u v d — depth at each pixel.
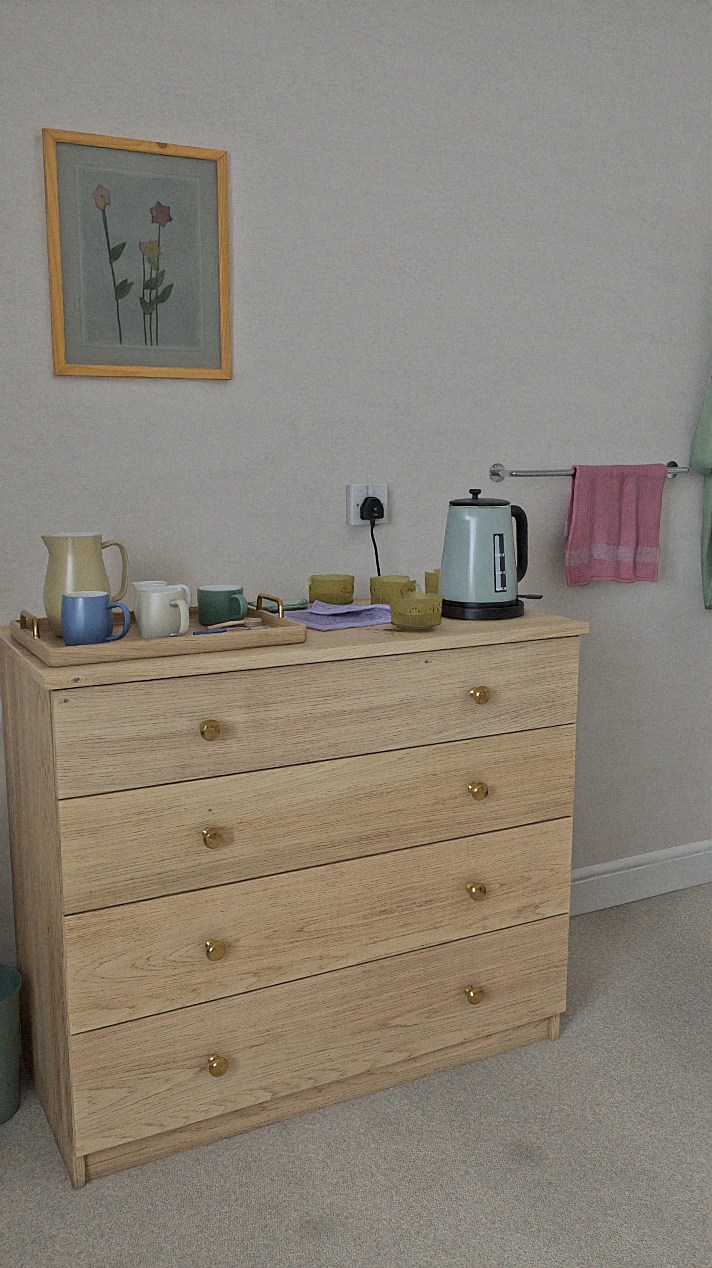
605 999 2.360
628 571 2.575
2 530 1.987
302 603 2.149
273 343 2.169
